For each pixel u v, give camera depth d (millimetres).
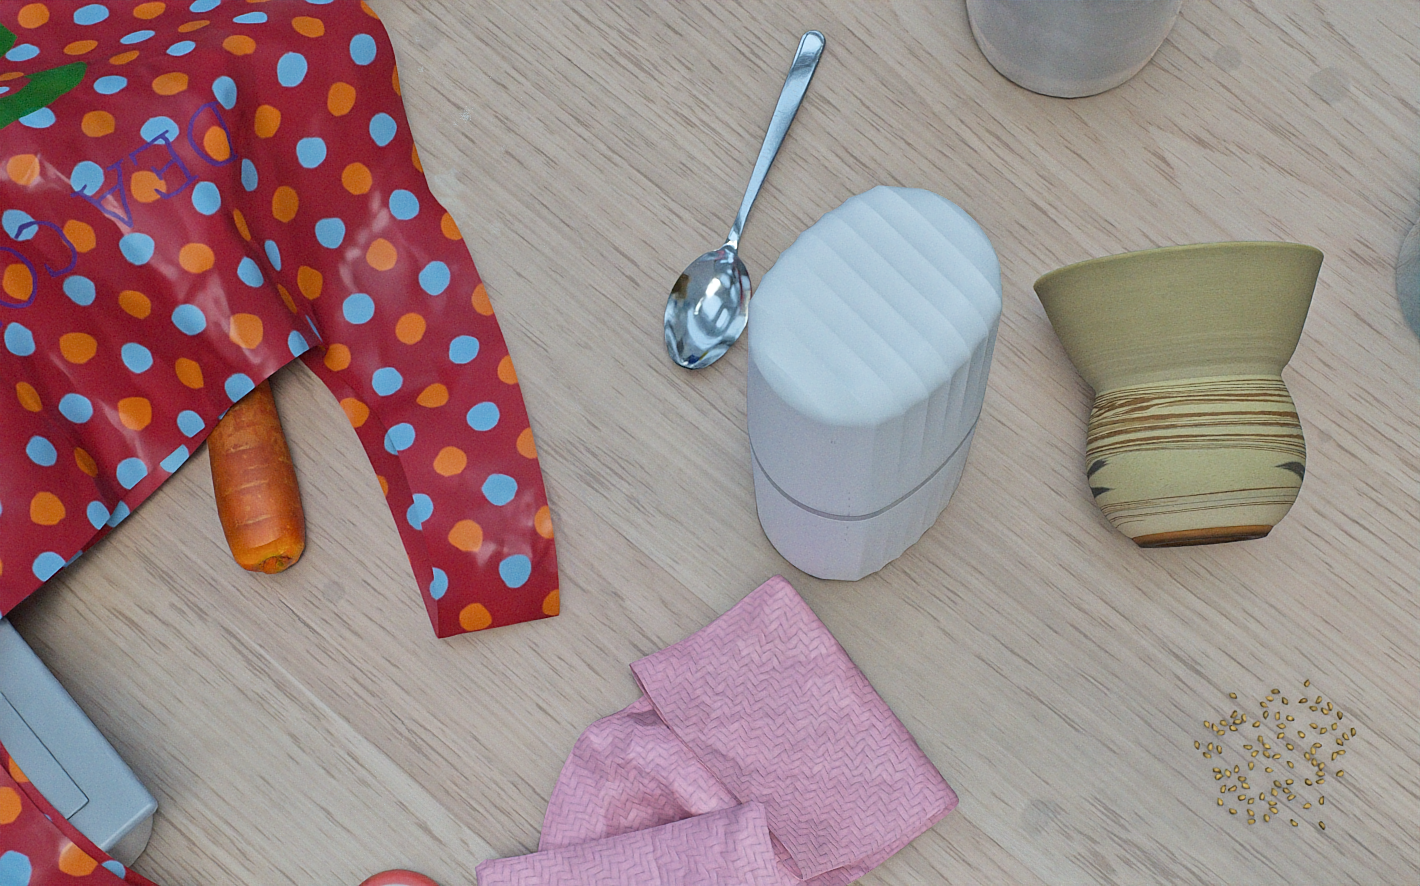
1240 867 794
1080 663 815
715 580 826
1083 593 822
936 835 800
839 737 794
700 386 846
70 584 832
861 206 649
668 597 825
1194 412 765
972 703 812
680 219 864
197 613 828
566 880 765
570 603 825
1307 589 820
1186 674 813
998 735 809
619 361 849
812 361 636
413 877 790
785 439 675
